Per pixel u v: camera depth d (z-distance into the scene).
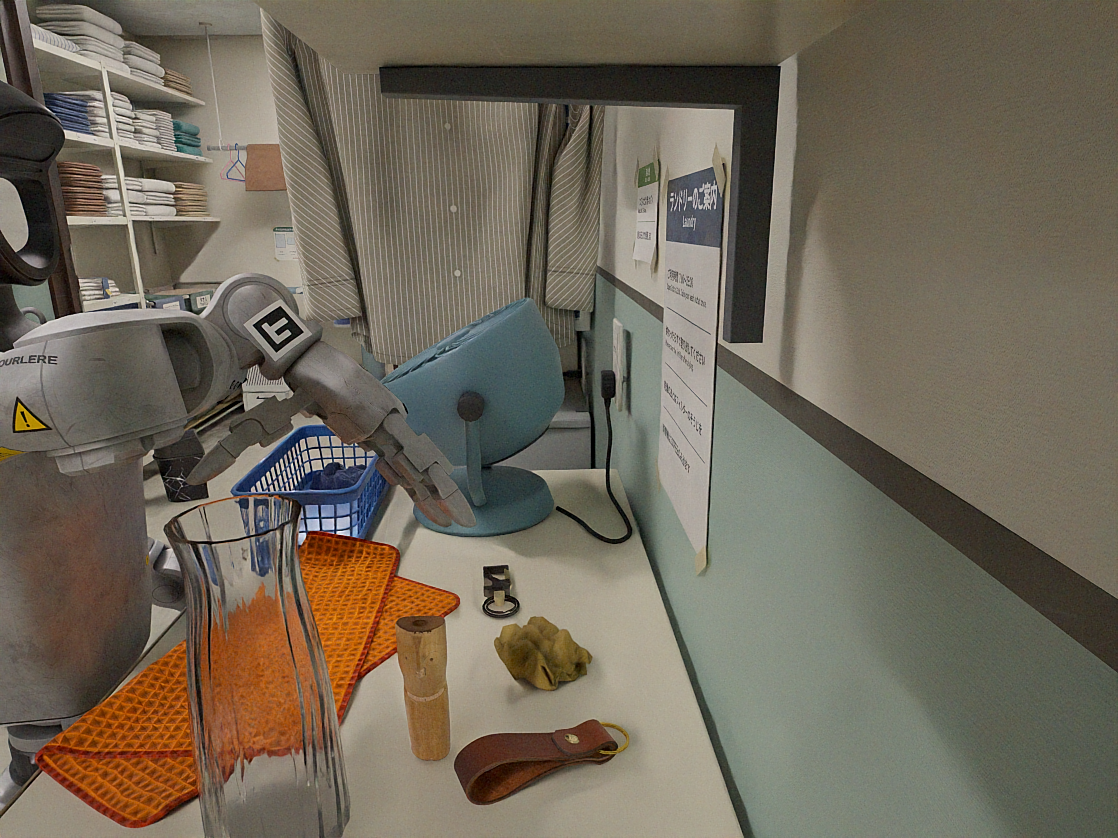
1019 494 0.195
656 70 0.336
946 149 0.226
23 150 0.518
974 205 0.212
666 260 0.694
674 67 0.336
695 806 0.449
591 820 0.439
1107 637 0.165
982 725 0.213
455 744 0.505
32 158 0.536
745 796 0.467
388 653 0.608
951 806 0.231
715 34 0.284
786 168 0.368
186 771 0.478
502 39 0.288
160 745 0.499
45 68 3.157
